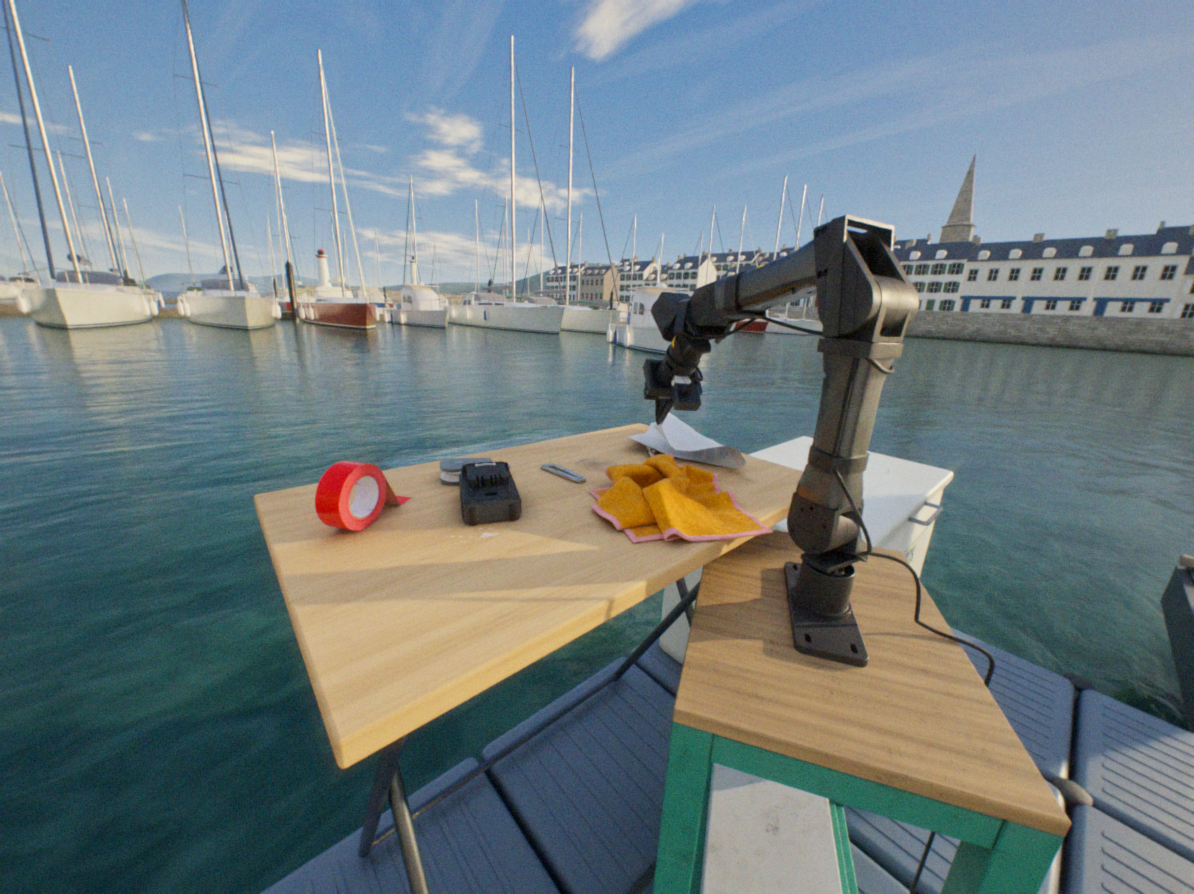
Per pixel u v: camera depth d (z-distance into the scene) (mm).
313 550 500
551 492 693
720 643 503
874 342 457
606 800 958
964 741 396
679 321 710
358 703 313
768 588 611
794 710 421
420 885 596
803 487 540
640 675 1297
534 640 384
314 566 471
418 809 887
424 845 859
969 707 433
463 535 550
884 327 474
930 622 556
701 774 426
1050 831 339
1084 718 1224
